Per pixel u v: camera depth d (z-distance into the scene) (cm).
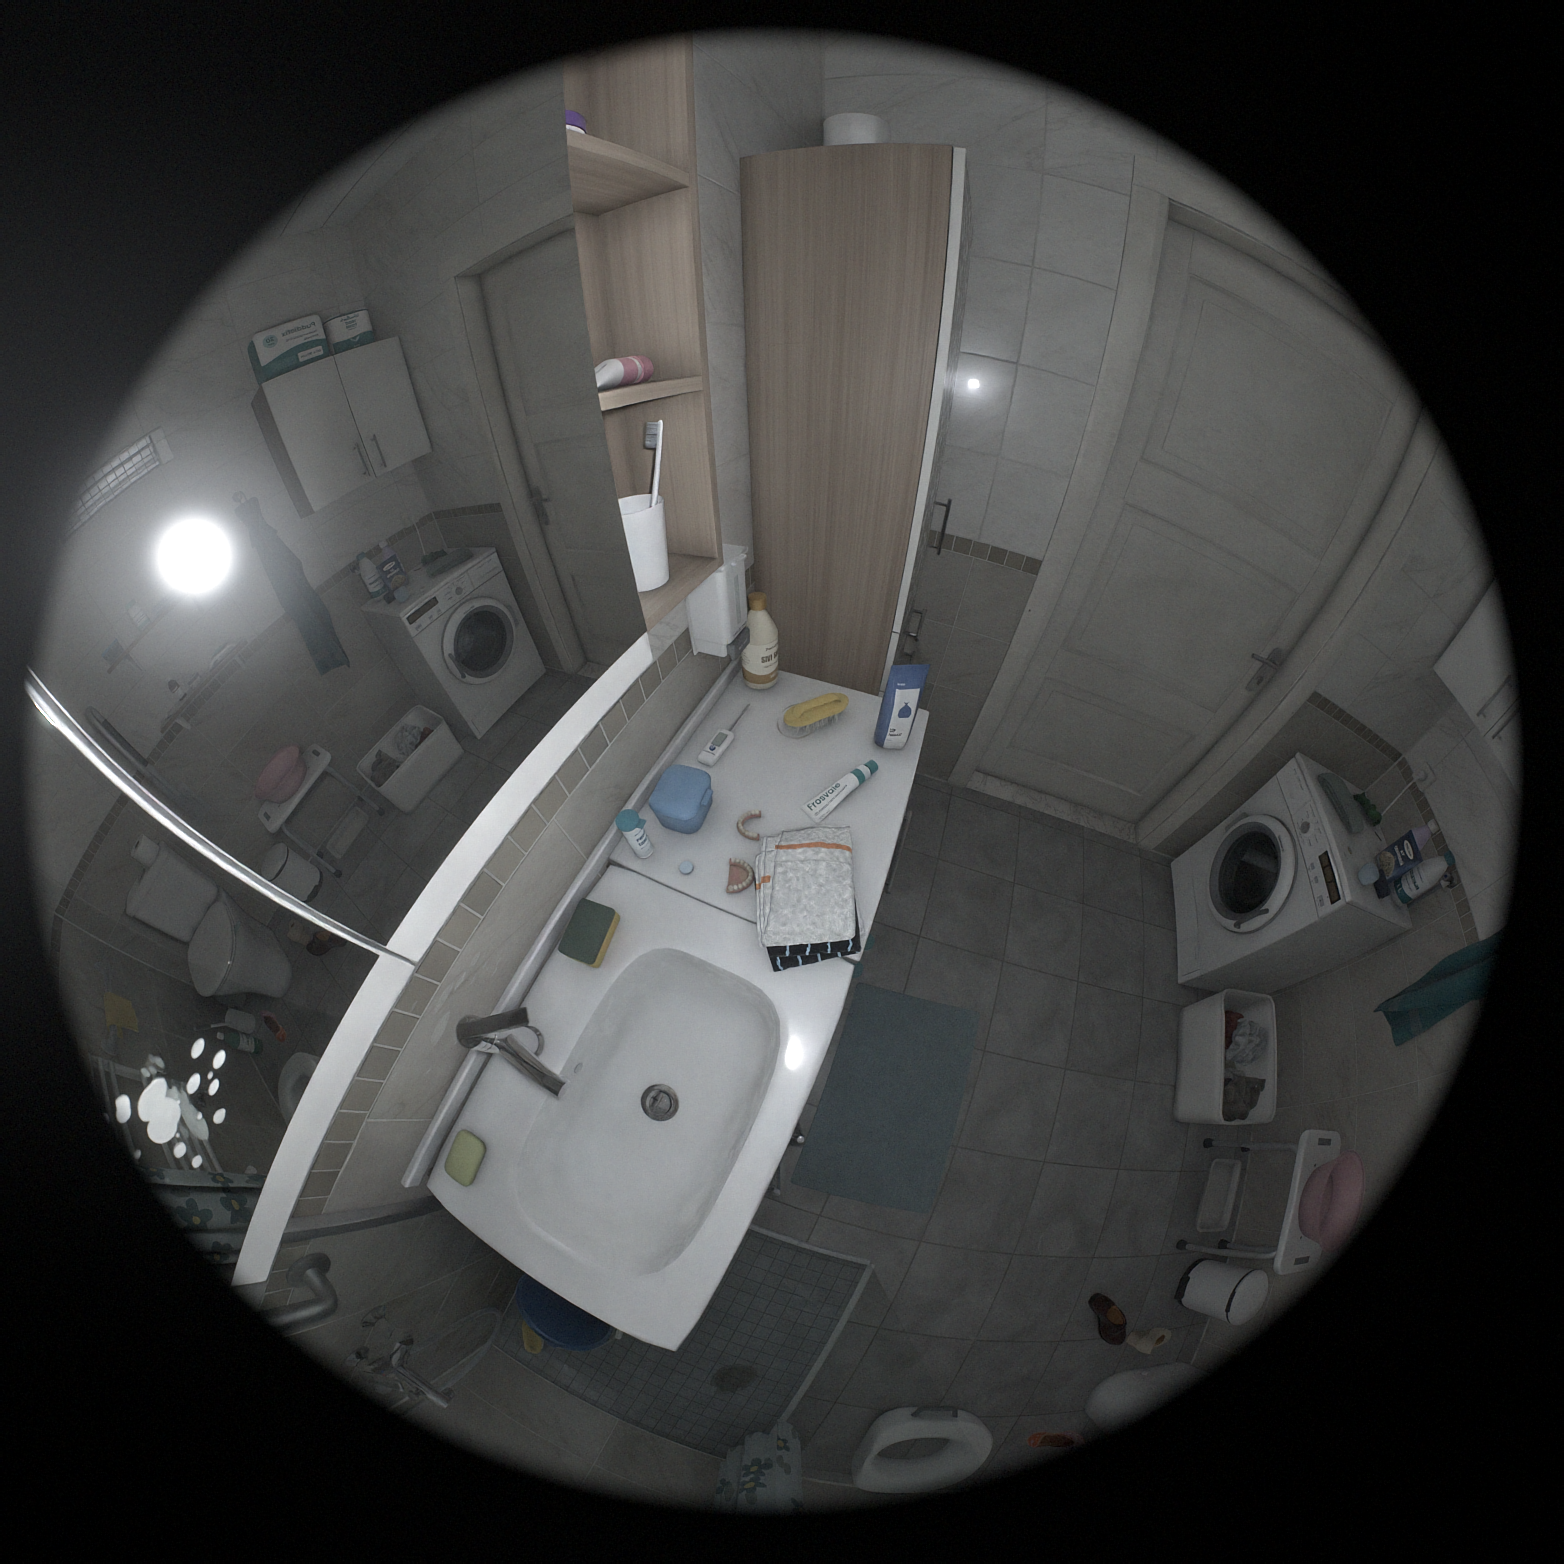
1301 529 54.5
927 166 20.7
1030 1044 114.5
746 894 66.4
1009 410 73.8
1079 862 155.9
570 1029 52.5
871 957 138.3
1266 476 52.8
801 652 105.4
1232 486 61.3
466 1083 44.0
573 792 59.3
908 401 53.4
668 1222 43.1
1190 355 44.6
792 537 82.3
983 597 116.3
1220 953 99.5
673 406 37.2
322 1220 17.1
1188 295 33.4
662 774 72.2
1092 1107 96.7
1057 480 81.4
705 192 26.6
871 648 96.2
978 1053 115.0
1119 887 147.1
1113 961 128.3
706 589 65.7
